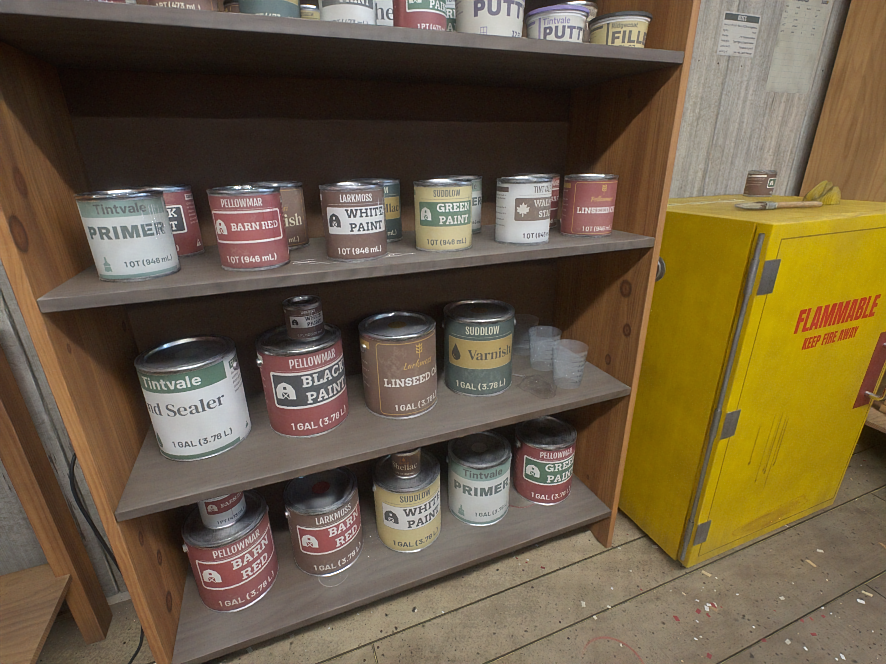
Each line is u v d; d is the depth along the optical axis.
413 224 1.071
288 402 0.859
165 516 0.950
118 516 0.711
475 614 1.076
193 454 0.820
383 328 0.938
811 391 1.068
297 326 0.852
